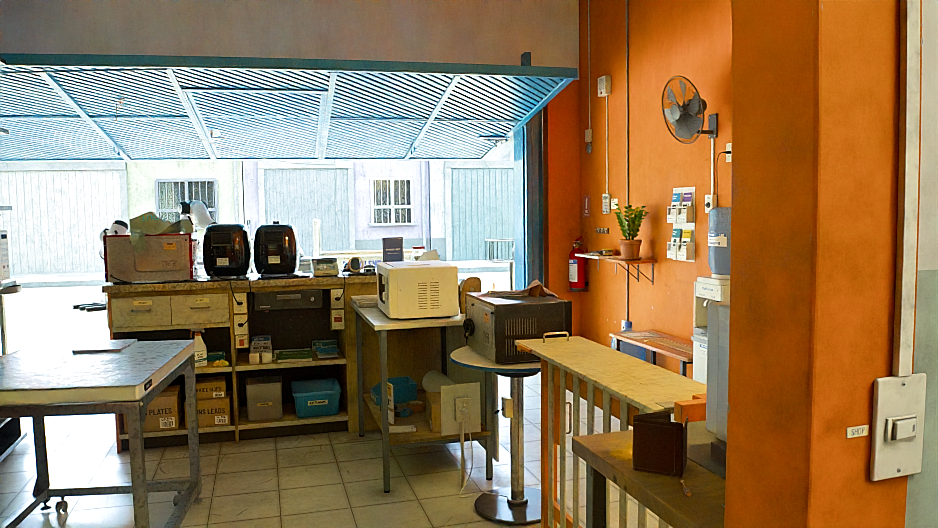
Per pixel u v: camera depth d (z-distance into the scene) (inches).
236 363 168.98
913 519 32.33
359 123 234.78
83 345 122.53
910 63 29.86
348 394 173.37
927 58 30.66
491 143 270.77
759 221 32.92
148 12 222.39
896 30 30.06
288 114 220.44
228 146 254.14
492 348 117.62
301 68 179.86
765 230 32.54
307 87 196.69
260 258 173.41
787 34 30.58
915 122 30.14
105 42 220.03
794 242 30.74
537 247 254.95
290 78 188.83
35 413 93.89
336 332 188.83
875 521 31.65
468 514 126.17
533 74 194.37
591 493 61.58
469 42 247.50
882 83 30.02
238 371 182.43
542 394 111.94
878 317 30.81
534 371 114.86
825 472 30.58
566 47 255.96
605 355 98.22
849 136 29.69
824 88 29.16
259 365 166.89
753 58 32.83
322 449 162.13
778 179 31.57
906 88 29.91
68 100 192.24
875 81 29.90
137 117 212.85
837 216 29.79
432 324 135.58
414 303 137.09
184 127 227.56
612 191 236.89
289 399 186.56
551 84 205.29
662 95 185.32
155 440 163.42
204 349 166.09
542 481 113.11
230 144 251.62
